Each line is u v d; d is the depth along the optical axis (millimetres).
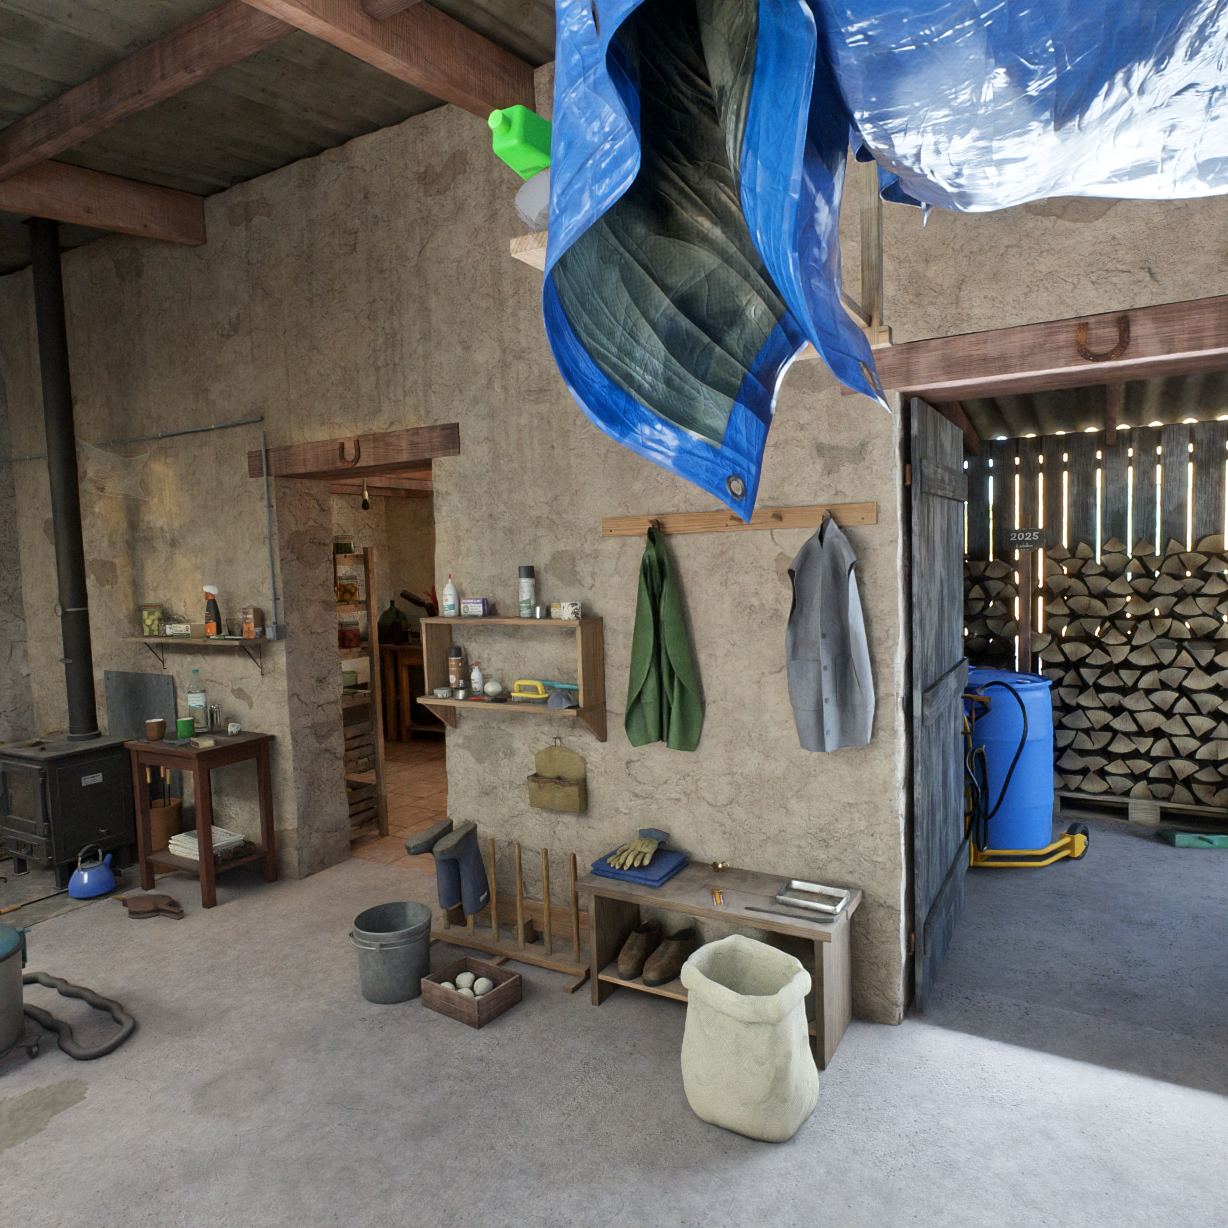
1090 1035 2674
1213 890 3730
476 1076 2569
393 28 2530
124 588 4756
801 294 484
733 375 604
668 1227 1970
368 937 2980
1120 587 4893
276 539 4088
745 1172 2136
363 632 7778
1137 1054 2569
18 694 5304
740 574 2897
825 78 504
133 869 4433
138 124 3345
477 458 3431
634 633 3009
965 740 4017
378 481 6370
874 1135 2254
